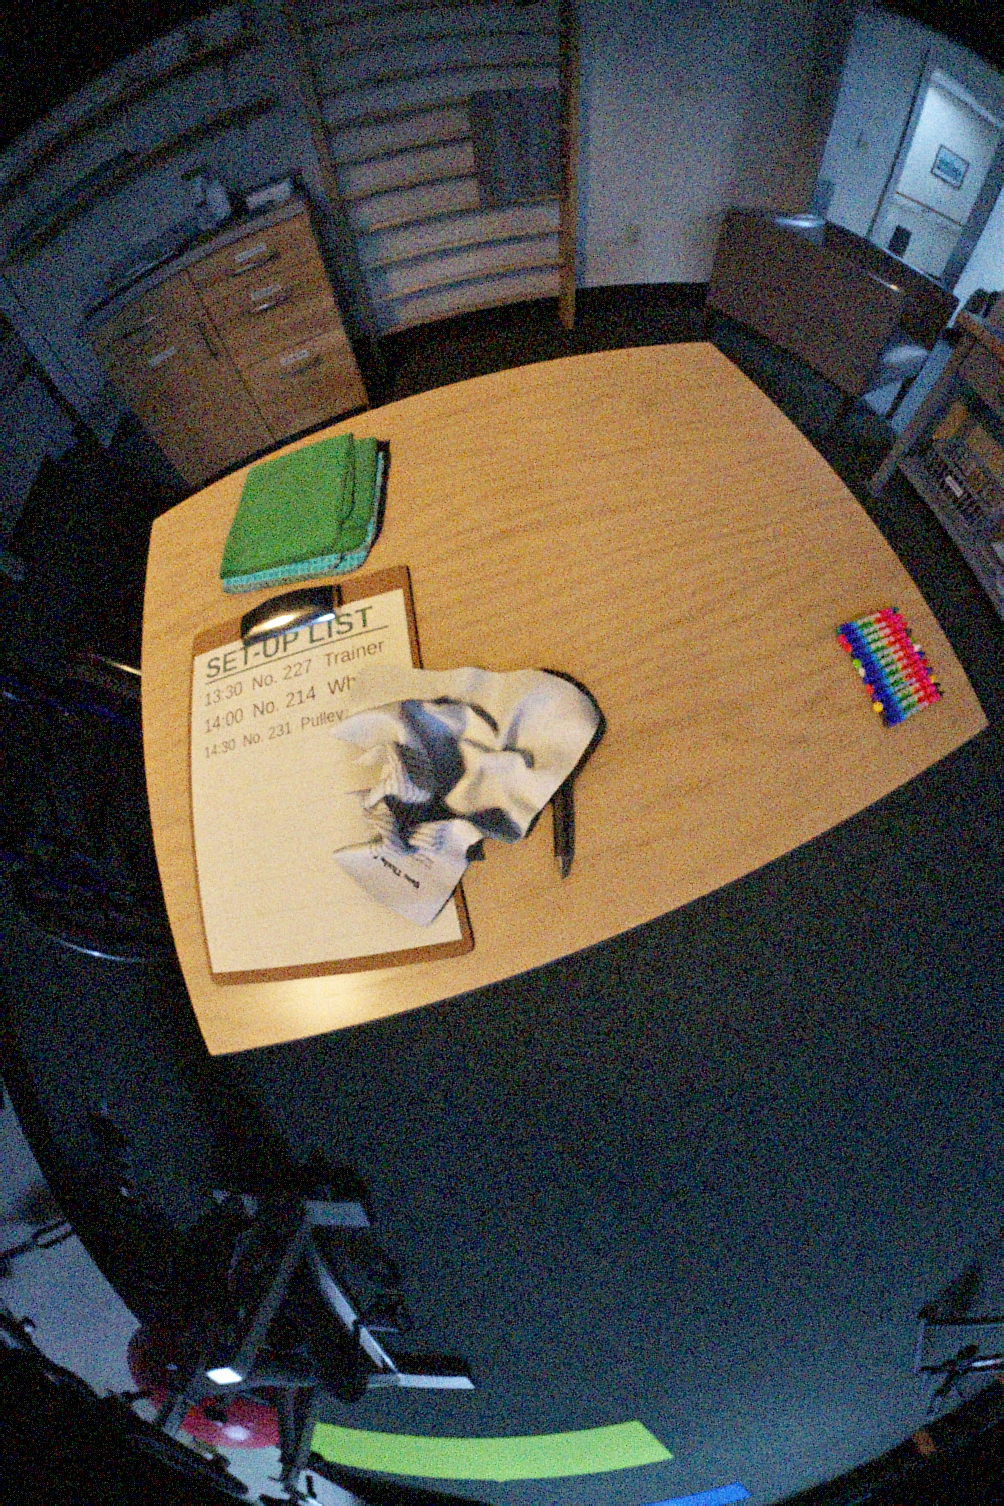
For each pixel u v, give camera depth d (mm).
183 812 341
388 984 309
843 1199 798
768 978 992
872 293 800
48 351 667
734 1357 612
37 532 1481
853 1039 938
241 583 387
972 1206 706
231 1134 860
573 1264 782
